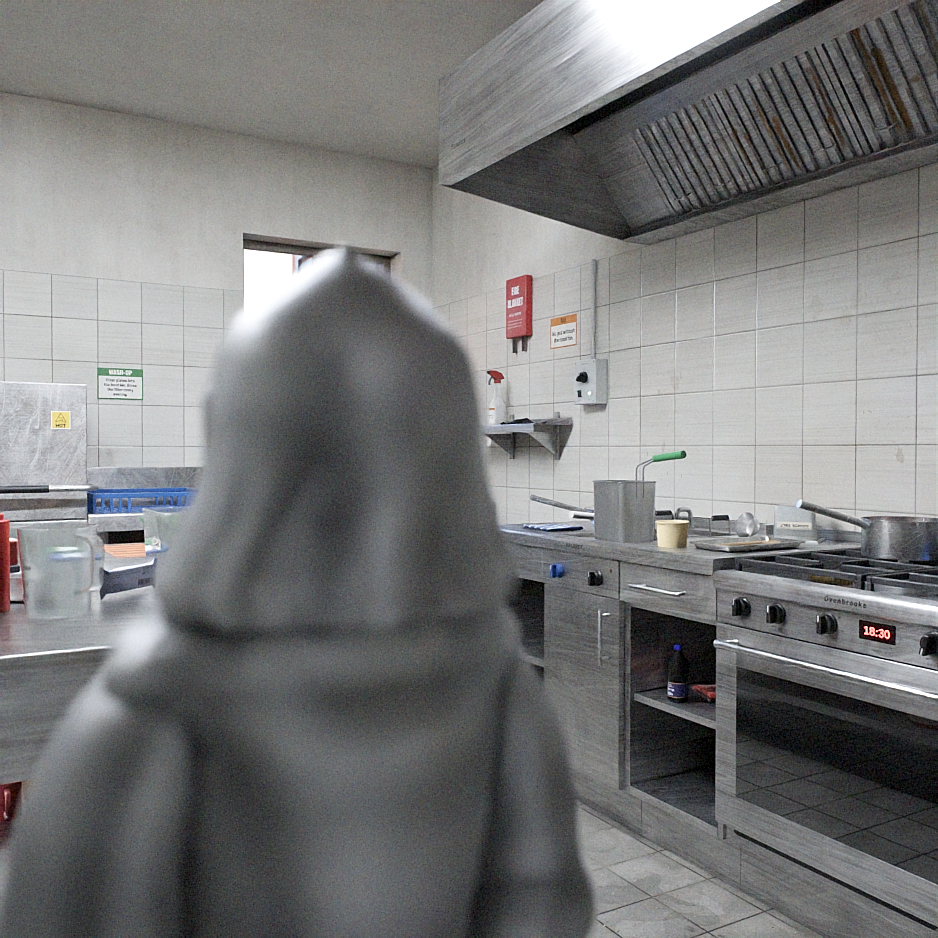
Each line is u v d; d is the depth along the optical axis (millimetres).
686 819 2517
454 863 202
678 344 3466
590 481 3944
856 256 2788
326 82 3985
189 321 4526
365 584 189
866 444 2763
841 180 2740
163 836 183
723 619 2353
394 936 190
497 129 2792
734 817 2319
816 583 2142
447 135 3069
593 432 3924
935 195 2565
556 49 2522
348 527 189
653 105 3044
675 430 3484
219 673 187
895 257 2674
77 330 4269
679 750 2825
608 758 2776
